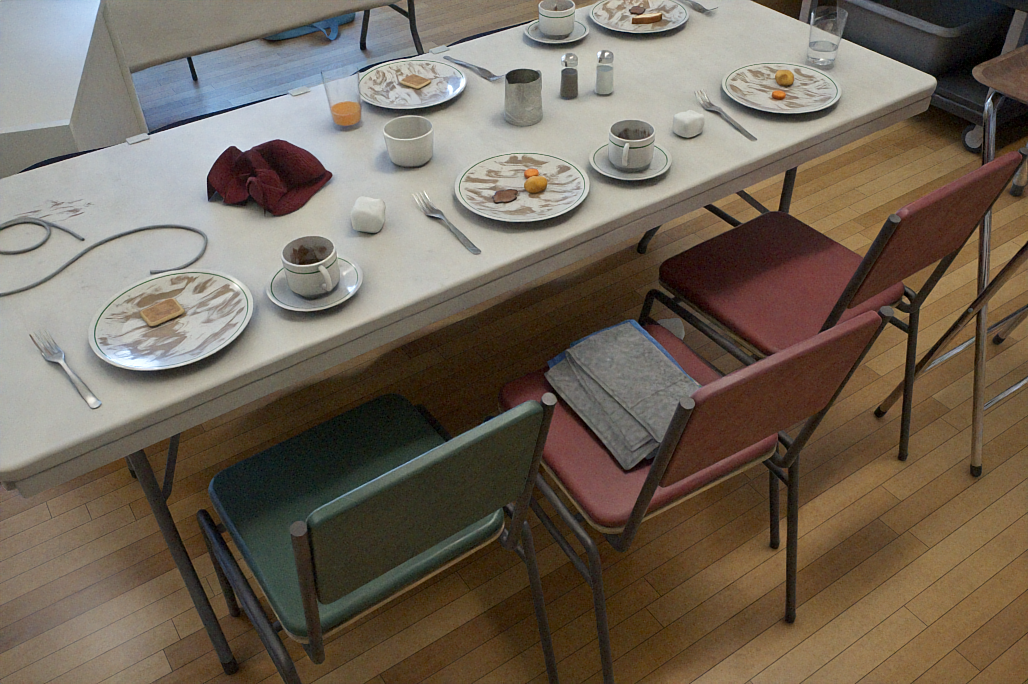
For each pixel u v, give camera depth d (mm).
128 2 2614
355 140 1757
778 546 1912
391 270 1441
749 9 2182
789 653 1743
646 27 2101
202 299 1387
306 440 1570
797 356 1160
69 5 2265
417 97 1869
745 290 1846
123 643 1798
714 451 1273
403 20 4091
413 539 1164
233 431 2220
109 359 1271
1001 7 3187
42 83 1936
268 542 1412
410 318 1403
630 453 1500
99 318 1341
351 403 2281
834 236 2759
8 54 2053
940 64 3128
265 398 2303
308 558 1029
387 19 4105
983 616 1790
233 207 1591
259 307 1380
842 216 2838
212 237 1523
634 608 1825
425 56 2034
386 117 1824
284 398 2301
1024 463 2077
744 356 1749
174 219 1567
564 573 1891
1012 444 2120
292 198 1601
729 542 1937
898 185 2961
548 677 1649
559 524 1985
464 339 2451
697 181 1615
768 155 1684
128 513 2040
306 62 3788
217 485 1500
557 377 1634
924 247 1556
